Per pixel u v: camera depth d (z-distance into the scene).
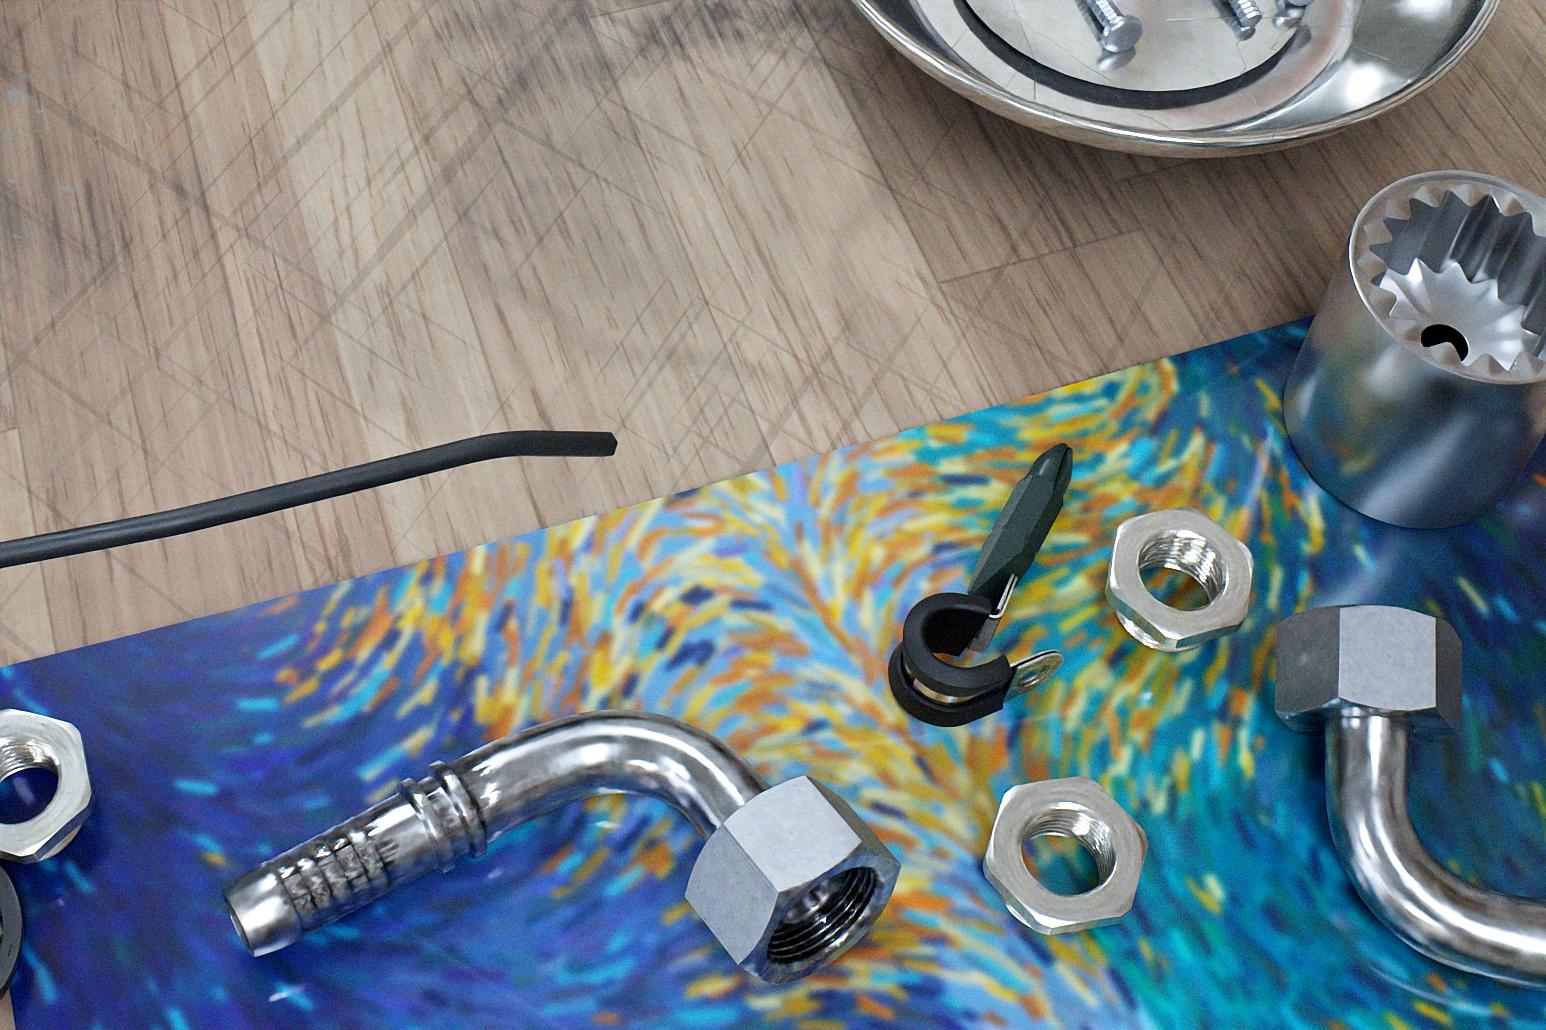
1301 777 0.360
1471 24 0.422
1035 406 0.413
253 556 0.397
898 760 0.366
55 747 0.358
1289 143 0.407
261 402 0.420
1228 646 0.378
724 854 0.331
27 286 0.440
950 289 0.433
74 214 0.452
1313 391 0.392
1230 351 0.419
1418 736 0.353
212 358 0.427
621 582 0.391
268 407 0.419
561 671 0.379
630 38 0.481
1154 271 0.434
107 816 0.363
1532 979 0.325
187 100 0.472
